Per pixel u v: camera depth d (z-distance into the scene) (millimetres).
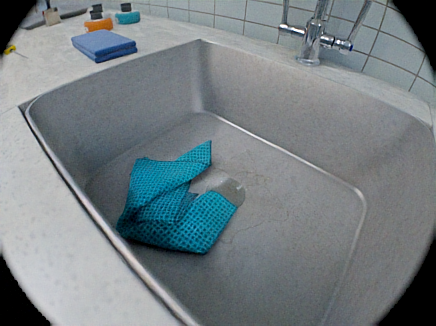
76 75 322
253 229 348
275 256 316
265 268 303
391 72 349
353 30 311
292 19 419
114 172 424
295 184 420
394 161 322
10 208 146
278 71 394
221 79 499
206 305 265
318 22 332
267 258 314
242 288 282
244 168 446
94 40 389
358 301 204
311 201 392
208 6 531
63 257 125
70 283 114
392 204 275
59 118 313
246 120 518
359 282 233
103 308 107
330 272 298
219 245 327
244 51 419
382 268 201
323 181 428
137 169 410
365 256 264
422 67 302
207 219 340
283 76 393
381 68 358
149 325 103
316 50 364
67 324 97
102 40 387
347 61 394
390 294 154
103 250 131
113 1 778
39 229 137
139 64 384
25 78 322
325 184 423
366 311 174
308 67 377
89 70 336
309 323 248
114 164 440
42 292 107
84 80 317
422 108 301
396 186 295
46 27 637
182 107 543
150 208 334
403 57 320
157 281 120
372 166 364
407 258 164
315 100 376
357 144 365
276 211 374
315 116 393
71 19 700
